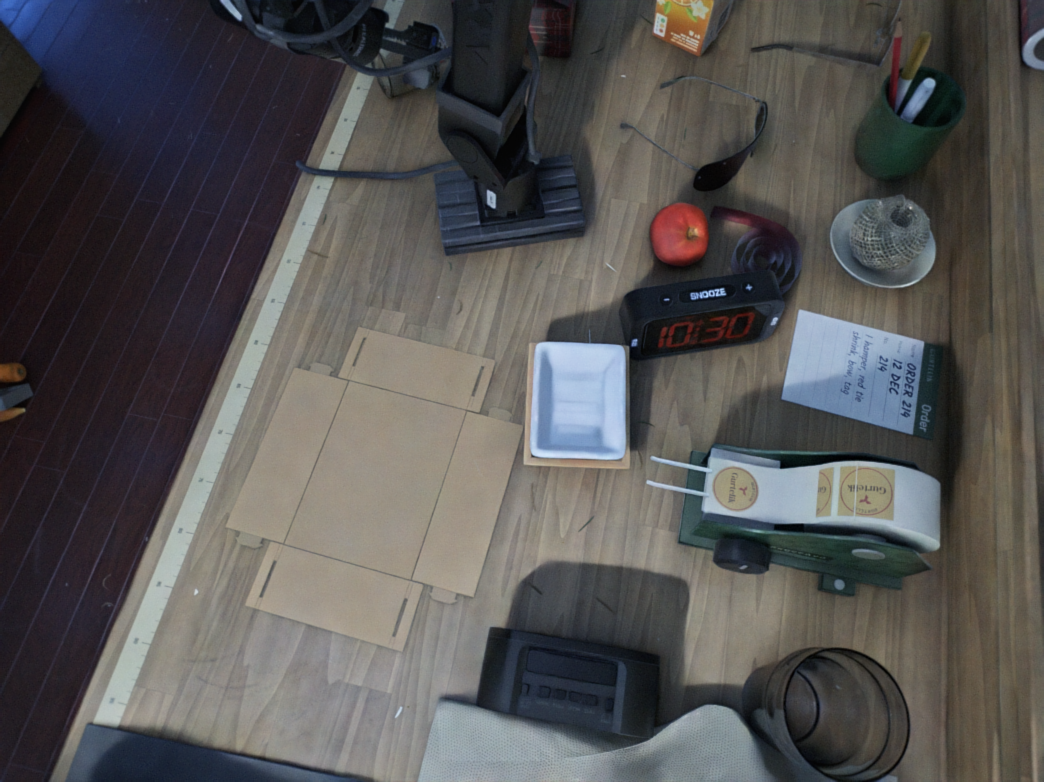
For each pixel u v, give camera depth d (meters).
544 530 0.663
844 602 0.636
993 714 0.539
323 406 0.709
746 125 0.836
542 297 0.754
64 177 1.929
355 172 0.808
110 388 1.697
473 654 0.623
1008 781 0.349
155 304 1.780
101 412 1.674
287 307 0.753
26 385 1.677
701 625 0.630
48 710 1.437
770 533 0.578
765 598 0.638
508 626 0.632
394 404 0.708
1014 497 0.389
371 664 0.621
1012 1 0.514
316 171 0.809
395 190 0.807
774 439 0.693
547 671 0.556
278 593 0.642
